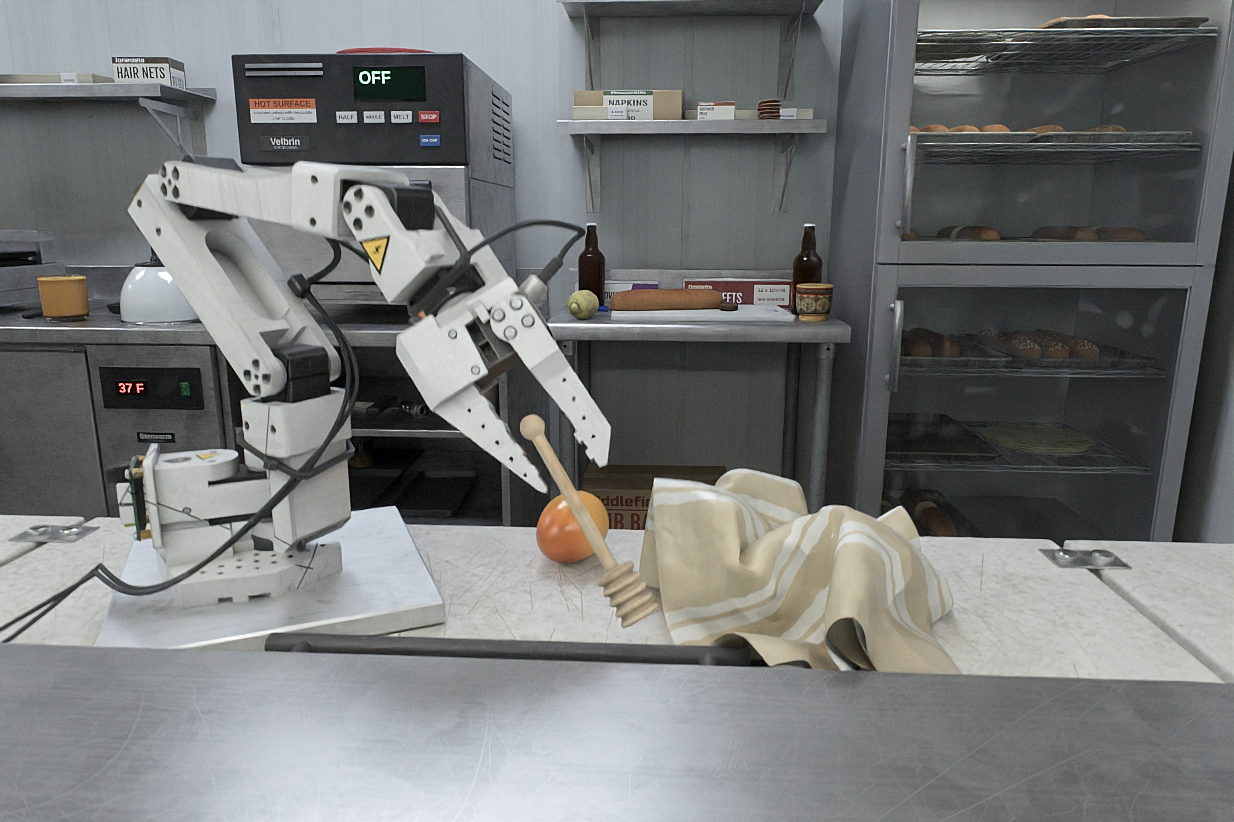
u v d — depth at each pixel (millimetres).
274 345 477
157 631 430
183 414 1933
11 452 1975
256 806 272
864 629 365
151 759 296
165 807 272
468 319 390
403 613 457
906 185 1823
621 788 281
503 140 2274
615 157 2471
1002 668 426
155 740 307
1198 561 561
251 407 452
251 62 1827
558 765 293
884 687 343
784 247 2500
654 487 458
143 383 1914
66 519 635
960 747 304
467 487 2282
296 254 1914
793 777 287
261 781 284
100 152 2556
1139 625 472
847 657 385
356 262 1911
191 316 1979
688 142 2448
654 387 2616
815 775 288
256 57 1824
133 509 457
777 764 294
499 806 273
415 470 2443
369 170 420
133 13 2461
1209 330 2036
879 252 1914
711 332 1978
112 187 2577
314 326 485
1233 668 426
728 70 2400
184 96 2430
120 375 1915
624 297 2138
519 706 329
